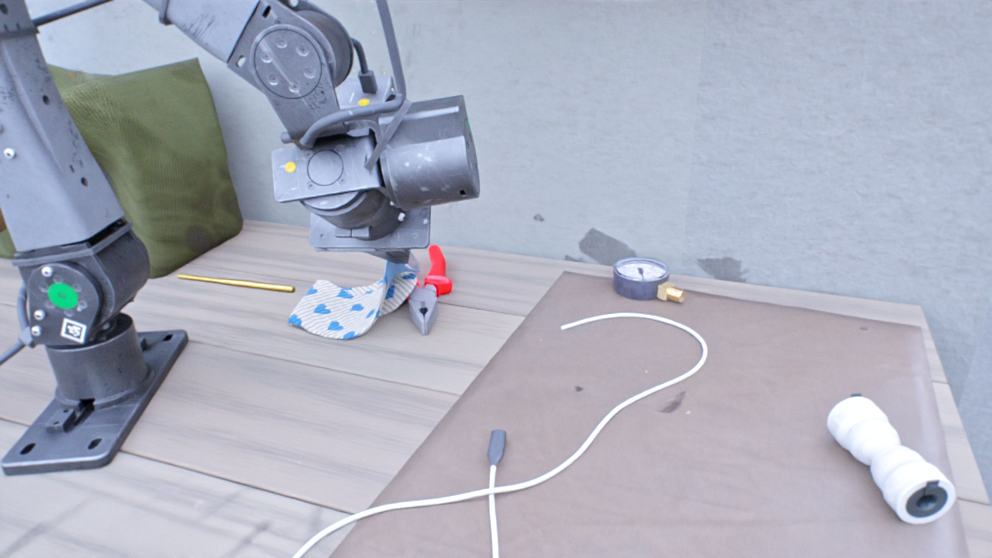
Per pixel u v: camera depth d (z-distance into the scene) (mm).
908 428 537
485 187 850
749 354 636
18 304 560
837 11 649
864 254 727
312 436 545
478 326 696
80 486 501
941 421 546
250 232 943
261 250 886
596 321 698
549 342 663
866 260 729
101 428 543
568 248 844
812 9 655
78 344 535
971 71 632
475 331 687
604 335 671
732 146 729
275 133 928
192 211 840
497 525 456
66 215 497
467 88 807
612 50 733
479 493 473
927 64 641
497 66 783
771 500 471
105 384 563
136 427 561
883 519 455
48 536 460
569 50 748
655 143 756
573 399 579
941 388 585
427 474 501
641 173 775
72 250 510
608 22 723
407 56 817
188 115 837
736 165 736
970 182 667
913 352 634
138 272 557
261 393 600
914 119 662
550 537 446
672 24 702
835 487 481
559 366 625
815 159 706
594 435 531
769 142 715
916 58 642
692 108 728
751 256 769
